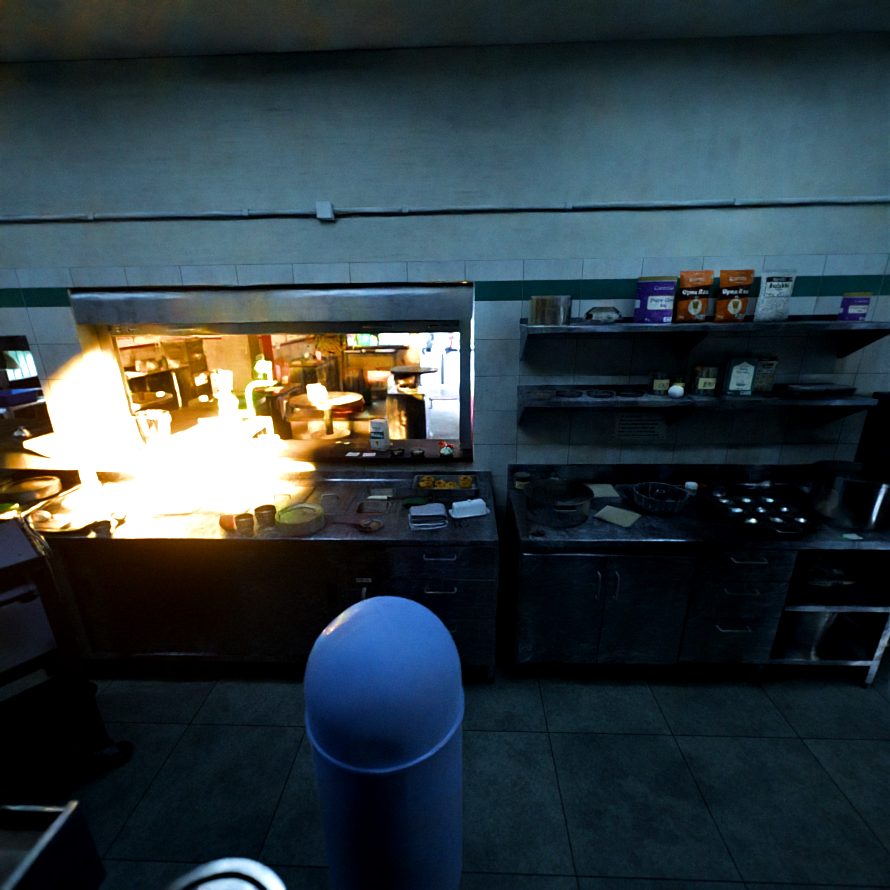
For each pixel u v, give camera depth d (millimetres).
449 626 2209
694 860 1624
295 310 2488
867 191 2205
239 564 2167
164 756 2025
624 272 2357
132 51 2082
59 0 1729
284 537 2098
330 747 1199
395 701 1150
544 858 1636
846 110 2104
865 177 2186
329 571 2161
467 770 1947
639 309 2251
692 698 2282
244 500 2481
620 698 2288
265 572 2176
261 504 2429
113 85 2179
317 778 1335
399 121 2183
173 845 1691
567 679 2407
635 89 2108
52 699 2088
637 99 2120
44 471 2821
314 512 2202
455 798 1393
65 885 945
